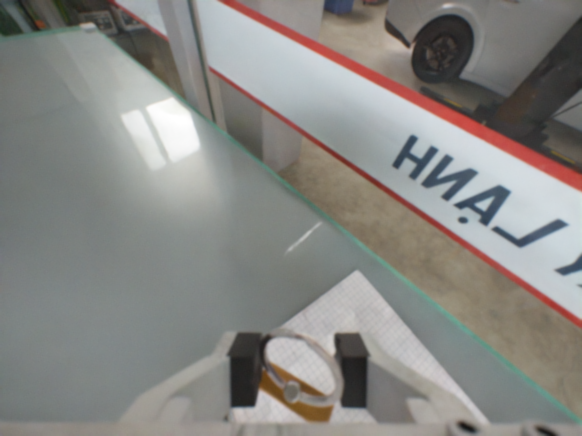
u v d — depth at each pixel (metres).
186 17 0.327
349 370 0.073
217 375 0.069
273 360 0.182
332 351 0.190
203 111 0.440
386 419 0.067
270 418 0.162
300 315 0.203
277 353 0.185
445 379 0.188
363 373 0.073
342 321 0.204
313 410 0.080
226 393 0.072
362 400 0.074
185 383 0.060
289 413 0.165
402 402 0.062
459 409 0.052
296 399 0.075
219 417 0.070
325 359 0.066
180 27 0.329
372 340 0.082
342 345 0.079
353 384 0.074
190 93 0.421
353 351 0.076
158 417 0.050
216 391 0.068
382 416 0.068
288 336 0.070
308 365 0.182
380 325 0.206
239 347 0.078
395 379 0.063
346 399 0.074
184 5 0.317
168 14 0.328
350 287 0.222
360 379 0.073
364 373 0.073
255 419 0.161
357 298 0.217
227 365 0.072
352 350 0.076
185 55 0.359
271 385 0.085
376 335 0.201
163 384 0.060
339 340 0.083
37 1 0.868
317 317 0.203
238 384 0.074
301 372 0.179
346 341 0.081
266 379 0.087
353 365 0.073
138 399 0.055
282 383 0.080
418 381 0.061
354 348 0.077
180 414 0.051
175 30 0.339
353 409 0.170
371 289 0.223
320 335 0.196
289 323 0.198
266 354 0.080
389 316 0.211
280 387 0.081
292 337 0.069
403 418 0.062
